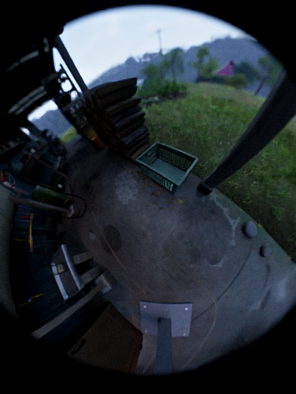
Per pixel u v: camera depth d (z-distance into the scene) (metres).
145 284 0.408
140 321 0.243
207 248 0.432
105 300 0.360
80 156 1.494
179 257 0.456
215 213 0.515
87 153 1.434
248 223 0.365
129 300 0.354
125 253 0.539
